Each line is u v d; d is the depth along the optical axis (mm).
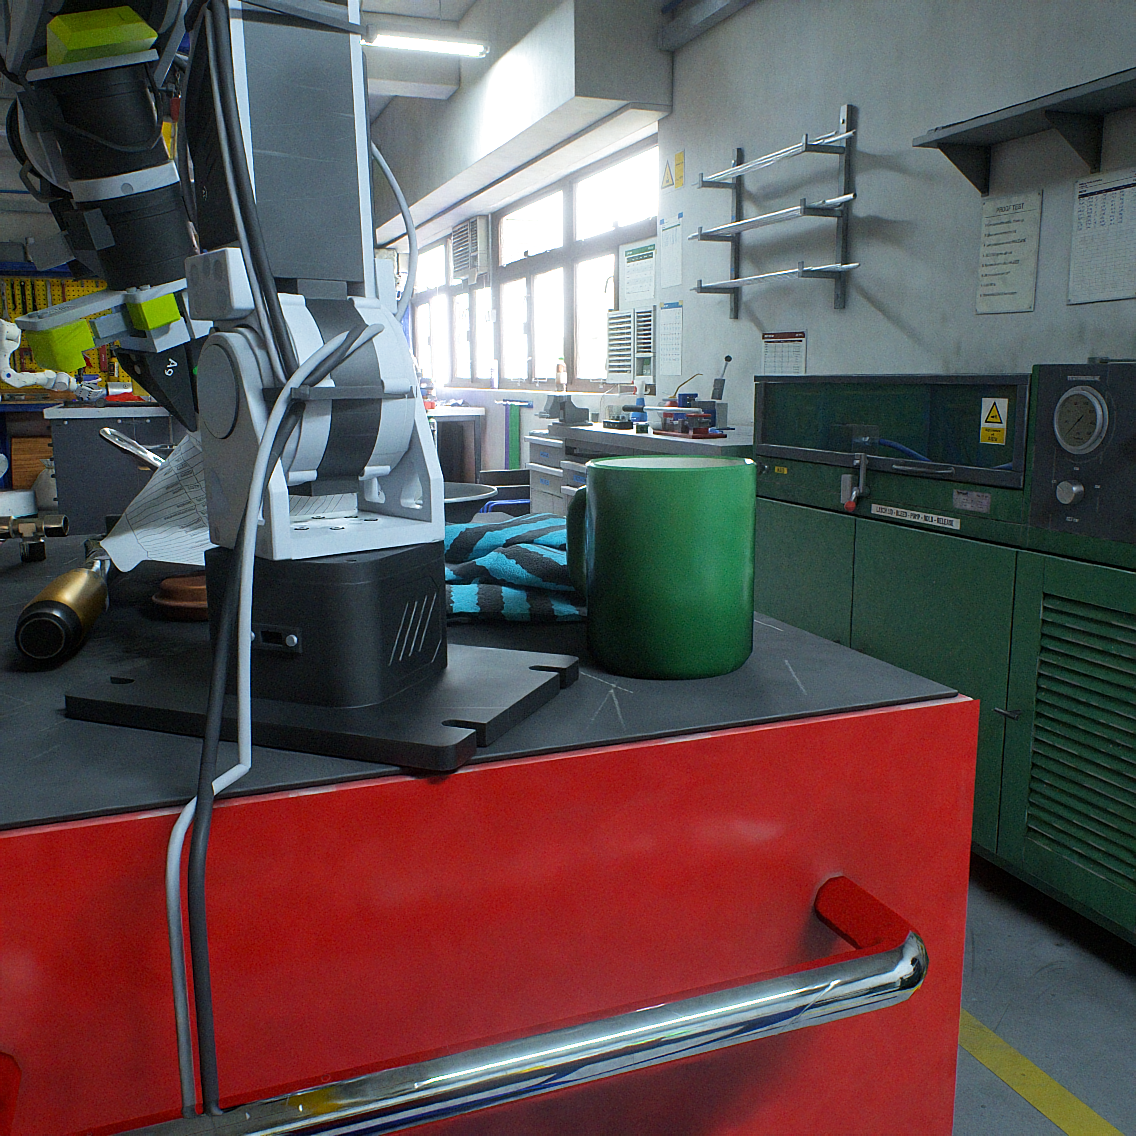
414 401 437
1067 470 1962
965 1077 1672
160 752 395
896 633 2435
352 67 434
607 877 410
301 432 408
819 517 2690
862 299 3518
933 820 463
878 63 3359
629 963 420
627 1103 430
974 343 3052
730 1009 362
